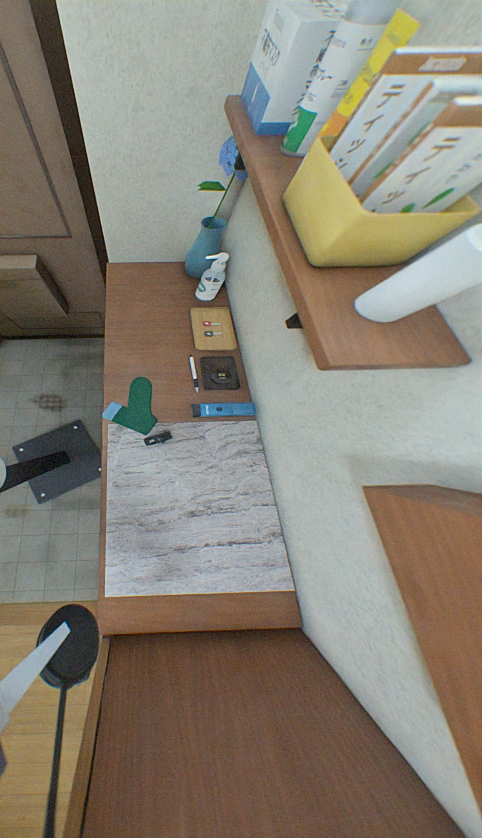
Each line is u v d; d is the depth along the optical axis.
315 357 0.220
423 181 0.178
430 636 0.185
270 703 0.334
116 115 0.484
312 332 0.223
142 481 0.544
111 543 0.497
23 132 0.574
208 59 0.413
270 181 0.305
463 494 0.203
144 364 0.661
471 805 0.220
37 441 1.472
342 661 0.363
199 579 0.474
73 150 0.542
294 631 0.451
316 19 0.254
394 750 0.283
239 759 0.279
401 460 0.269
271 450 0.542
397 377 0.270
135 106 0.471
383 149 0.179
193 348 0.682
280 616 0.454
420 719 0.260
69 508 1.340
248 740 0.295
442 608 0.177
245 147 0.341
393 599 0.284
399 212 0.203
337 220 0.209
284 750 0.286
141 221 0.731
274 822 0.234
